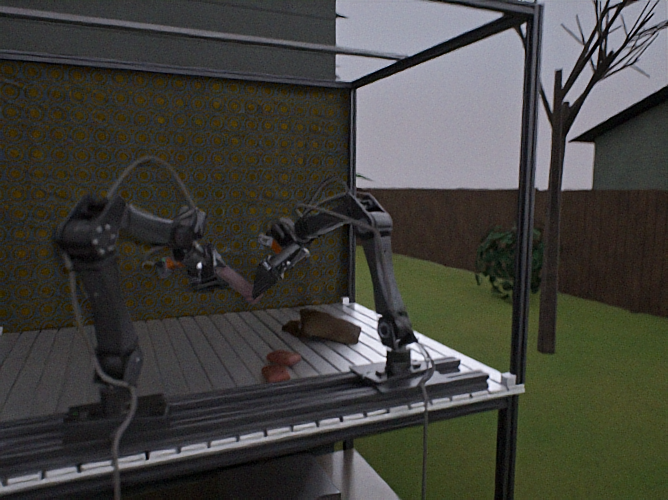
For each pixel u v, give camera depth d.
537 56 1.266
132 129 1.916
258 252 2.156
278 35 2.210
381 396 1.211
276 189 2.161
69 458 0.958
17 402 1.240
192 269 1.307
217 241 2.080
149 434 0.996
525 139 1.299
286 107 2.134
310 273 2.265
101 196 1.900
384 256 1.313
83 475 0.960
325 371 1.459
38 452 0.936
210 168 2.042
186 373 1.438
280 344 1.705
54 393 1.295
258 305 2.184
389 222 1.329
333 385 1.301
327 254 2.275
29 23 1.855
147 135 1.936
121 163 1.911
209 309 2.101
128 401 1.041
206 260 1.316
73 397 1.271
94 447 0.973
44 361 1.530
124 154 1.912
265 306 2.203
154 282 2.001
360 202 1.354
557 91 5.185
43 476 0.948
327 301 2.300
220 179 2.057
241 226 2.121
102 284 0.969
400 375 1.273
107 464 0.974
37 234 1.833
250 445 1.083
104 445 0.980
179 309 2.061
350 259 2.285
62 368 1.472
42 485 0.934
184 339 1.756
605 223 7.822
